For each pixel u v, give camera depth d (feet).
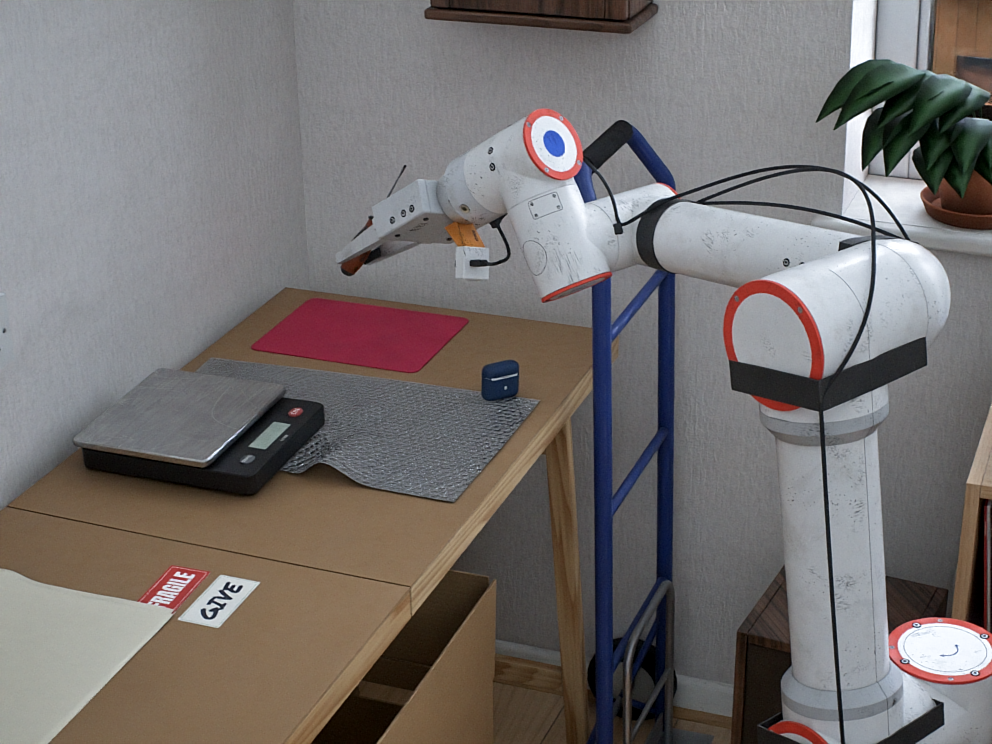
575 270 6.131
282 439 7.409
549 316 9.266
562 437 8.326
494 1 8.221
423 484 7.274
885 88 7.740
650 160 8.330
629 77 8.583
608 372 7.830
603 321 7.721
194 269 8.549
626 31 8.031
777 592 8.436
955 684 5.620
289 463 7.464
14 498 7.402
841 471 5.176
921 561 9.033
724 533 9.396
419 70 8.979
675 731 9.730
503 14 8.226
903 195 8.718
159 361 8.363
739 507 9.300
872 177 8.970
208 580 6.627
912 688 5.617
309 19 9.090
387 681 8.638
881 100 7.695
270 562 6.738
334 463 7.456
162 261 8.263
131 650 6.200
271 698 5.935
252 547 6.842
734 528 9.361
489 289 9.333
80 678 6.046
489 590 8.101
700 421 9.185
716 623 9.636
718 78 8.420
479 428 7.721
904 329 5.148
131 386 8.160
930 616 8.204
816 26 8.144
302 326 8.755
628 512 9.562
